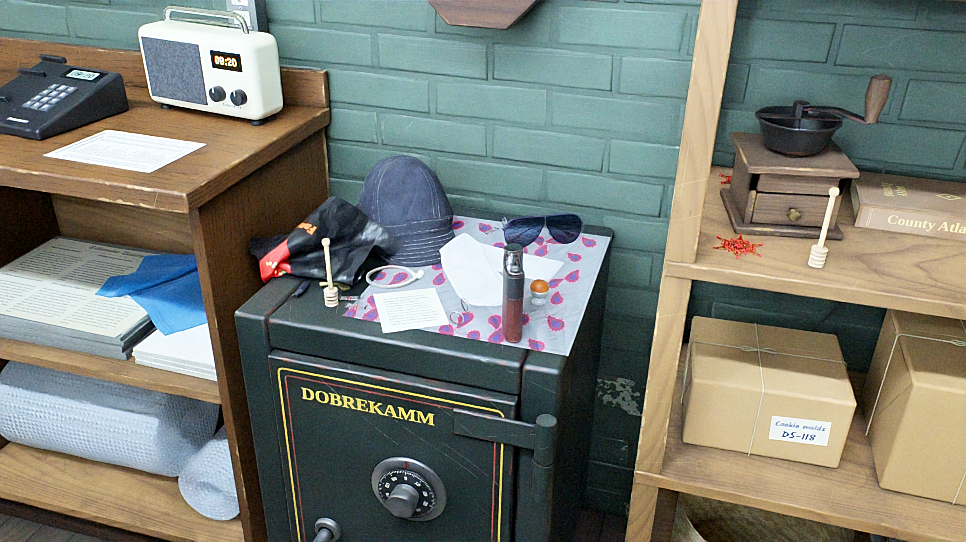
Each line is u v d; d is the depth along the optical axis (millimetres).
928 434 1143
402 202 1332
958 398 1106
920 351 1185
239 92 1374
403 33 1443
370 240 1333
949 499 1181
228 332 1342
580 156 1450
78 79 1435
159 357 1446
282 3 1480
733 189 1217
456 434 1143
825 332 1471
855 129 1297
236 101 1380
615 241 1507
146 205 1178
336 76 1516
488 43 1406
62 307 1544
